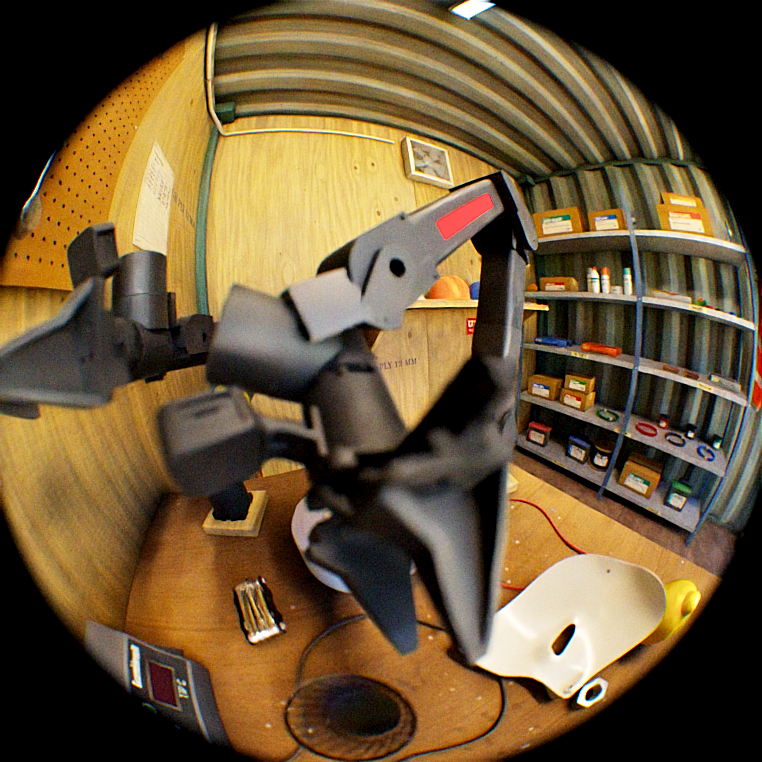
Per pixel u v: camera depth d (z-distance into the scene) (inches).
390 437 4.29
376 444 4.10
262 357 4.59
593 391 49.83
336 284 5.24
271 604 6.29
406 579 4.30
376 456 4.07
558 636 3.62
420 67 15.33
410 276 5.93
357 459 3.93
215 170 25.53
